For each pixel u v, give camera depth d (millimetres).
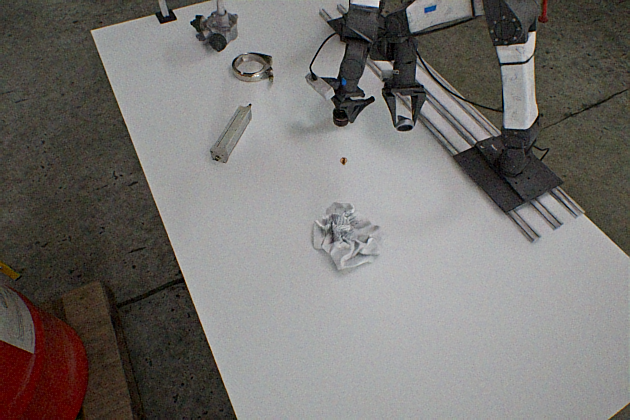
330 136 1093
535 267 887
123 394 1346
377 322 812
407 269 878
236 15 1290
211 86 1196
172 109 1139
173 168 1020
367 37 928
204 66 1247
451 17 825
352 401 730
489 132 1103
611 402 738
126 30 1342
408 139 1093
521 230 935
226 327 799
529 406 731
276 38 1335
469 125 1128
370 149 1070
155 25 1361
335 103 1007
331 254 870
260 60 1257
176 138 1077
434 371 762
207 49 1294
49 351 1173
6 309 1030
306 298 836
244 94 1180
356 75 917
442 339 795
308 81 985
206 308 820
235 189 988
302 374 754
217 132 1093
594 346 794
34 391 1079
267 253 892
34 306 1204
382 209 964
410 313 823
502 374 761
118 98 1159
